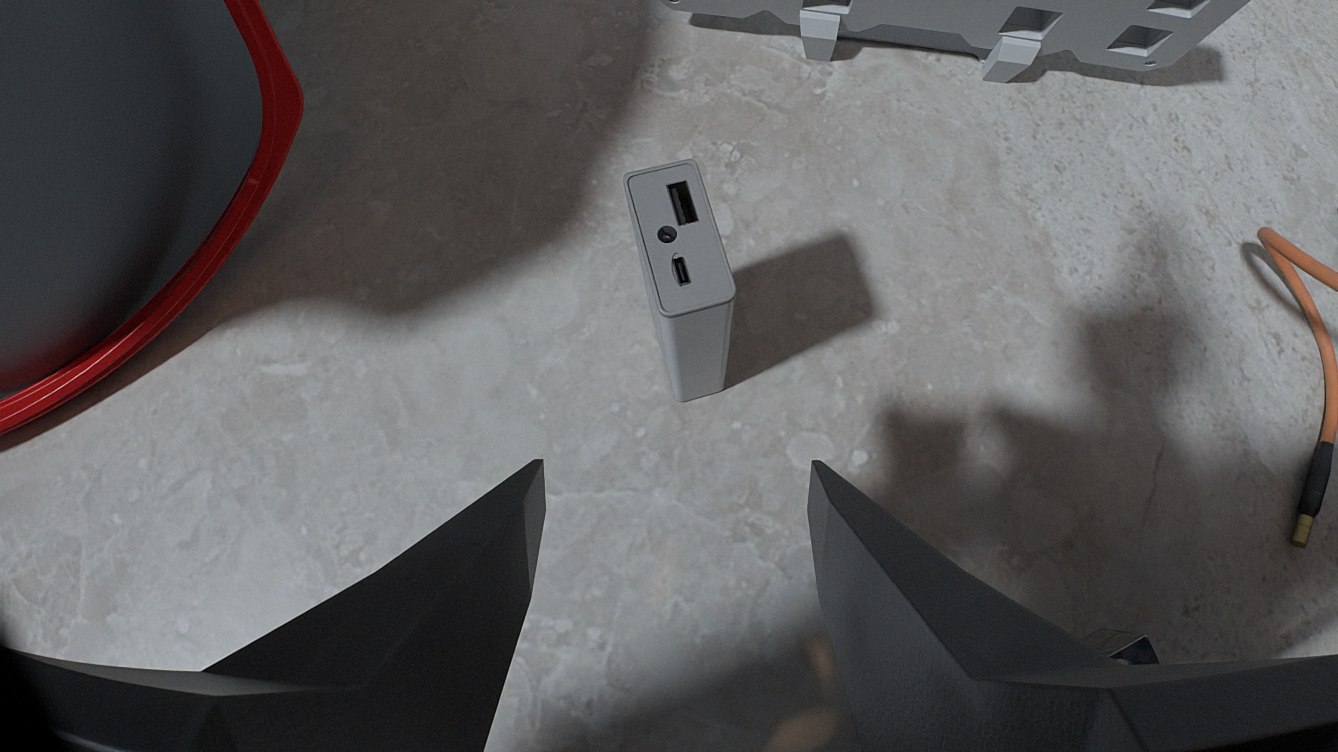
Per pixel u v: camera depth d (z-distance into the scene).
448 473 0.269
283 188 0.305
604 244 0.307
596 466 0.274
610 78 0.338
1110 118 0.353
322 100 0.322
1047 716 0.056
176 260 0.278
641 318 0.297
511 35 0.343
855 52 0.354
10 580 0.235
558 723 0.241
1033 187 0.334
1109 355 0.307
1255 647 0.266
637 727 0.243
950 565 0.089
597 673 0.248
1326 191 0.349
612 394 0.285
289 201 0.303
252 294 0.287
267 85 0.248
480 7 0.347
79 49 0.200
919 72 0.353
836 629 0.105
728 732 0.245
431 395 0.279
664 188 0.197
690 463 0.277
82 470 0.255
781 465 0.280
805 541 0.270
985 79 0.353
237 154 0.295
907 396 0.294
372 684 0.063
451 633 0.080
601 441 0.278
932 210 0.326
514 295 0.296
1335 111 0.369
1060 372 0.302
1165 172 0.344
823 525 0.111
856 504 0.106
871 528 0.099
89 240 0.233
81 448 0.258
